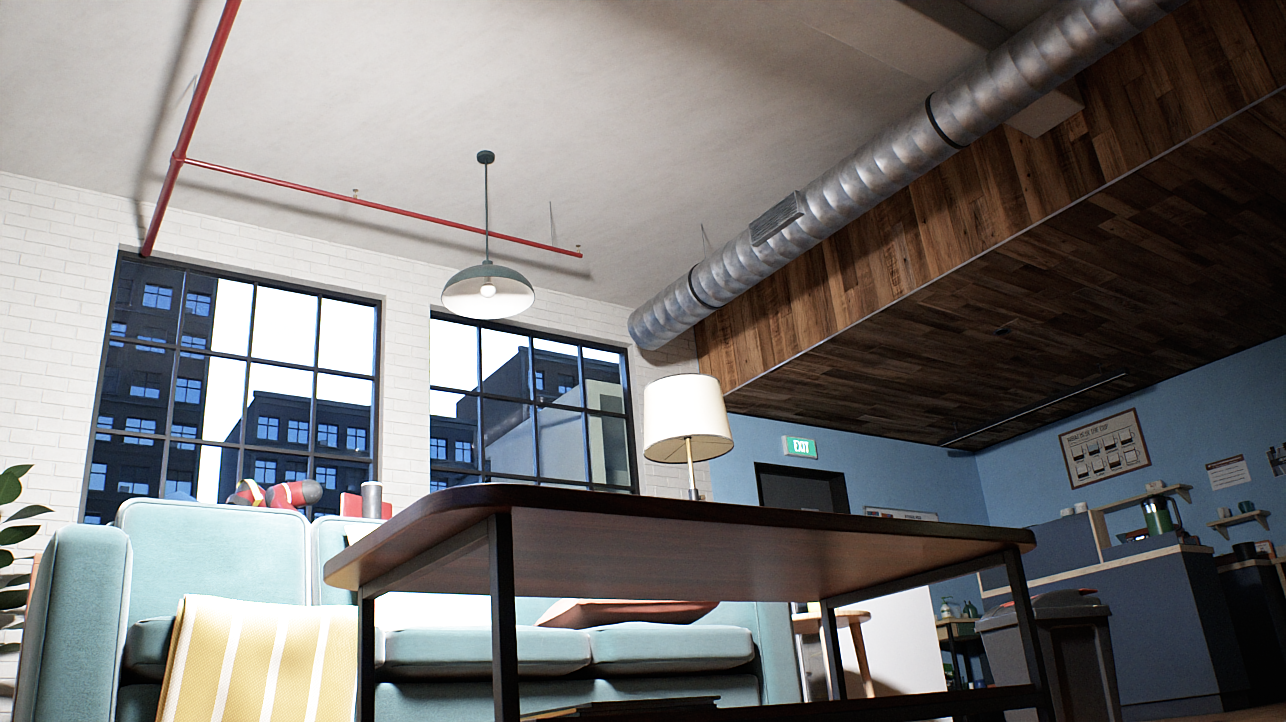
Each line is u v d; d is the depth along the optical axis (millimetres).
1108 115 4644
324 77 4478
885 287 5767
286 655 1810
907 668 3501
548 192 5581
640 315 6211
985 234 5196
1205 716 4481
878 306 5797
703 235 6194
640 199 5734
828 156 5459
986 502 8686
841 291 6084
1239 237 5218
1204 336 6634
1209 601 5111
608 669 2286
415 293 6085
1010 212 5072
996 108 4164
